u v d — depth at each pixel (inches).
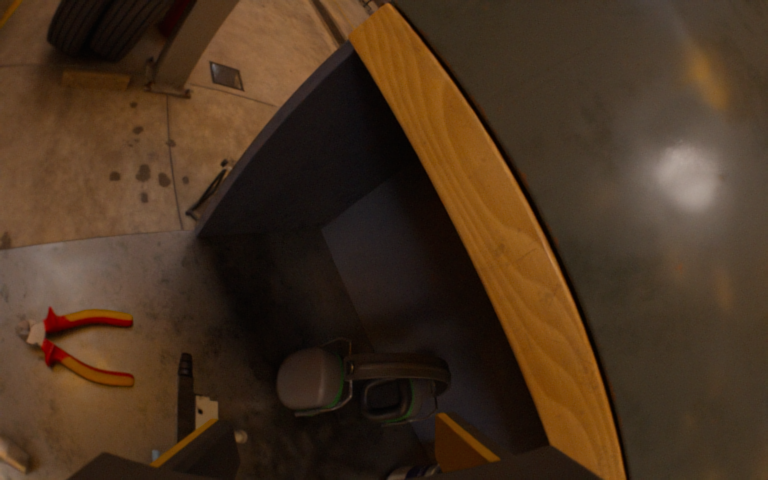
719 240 4.02
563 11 4.91
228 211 14.61
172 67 45.86
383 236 21.87
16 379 4.04
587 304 5.76
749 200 3.43
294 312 19.01
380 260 22.22
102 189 33.27
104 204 33.20
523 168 6.12
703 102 3.70
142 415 8.86
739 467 3.21
